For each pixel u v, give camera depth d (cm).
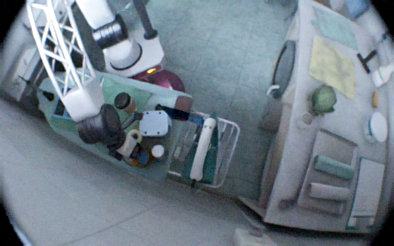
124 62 94.1
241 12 194.3
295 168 60.3
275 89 115.8
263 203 87.0
